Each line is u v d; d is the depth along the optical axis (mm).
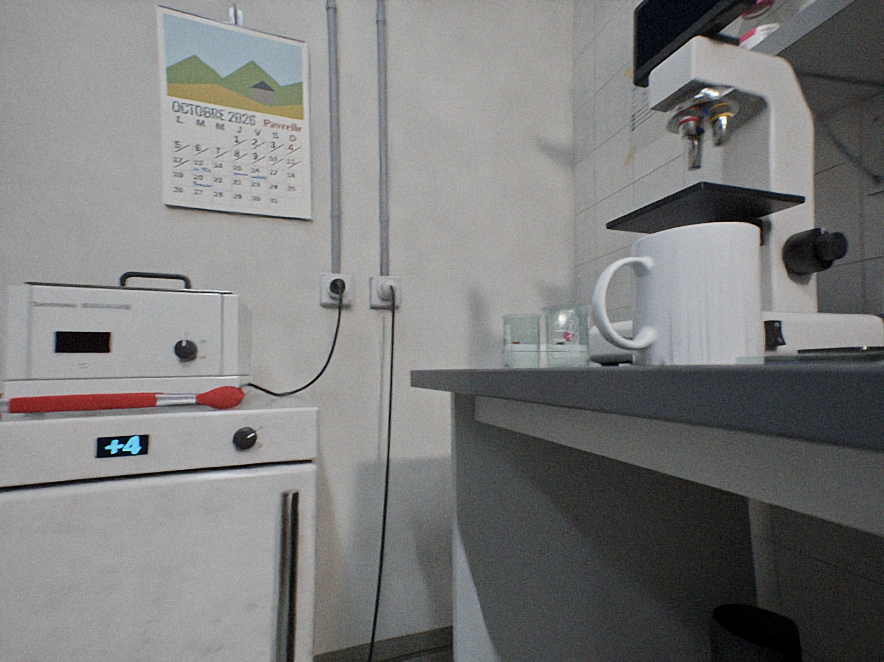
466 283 1267
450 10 1294
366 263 1185
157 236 1047
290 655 556
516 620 693
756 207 486
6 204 975
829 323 448
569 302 1364
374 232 1195
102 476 564
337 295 1102
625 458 373
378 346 1183
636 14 570
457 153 1279
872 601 703
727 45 498
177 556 577
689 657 781
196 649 579
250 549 601
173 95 1058
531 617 701
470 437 686
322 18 1186
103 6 1047
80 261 1003
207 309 722
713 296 312
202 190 1063
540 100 1367
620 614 747
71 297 673
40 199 991
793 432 162
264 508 608
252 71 1111
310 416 635
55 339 664
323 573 1115
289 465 628
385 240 1179
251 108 1105
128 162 1040
